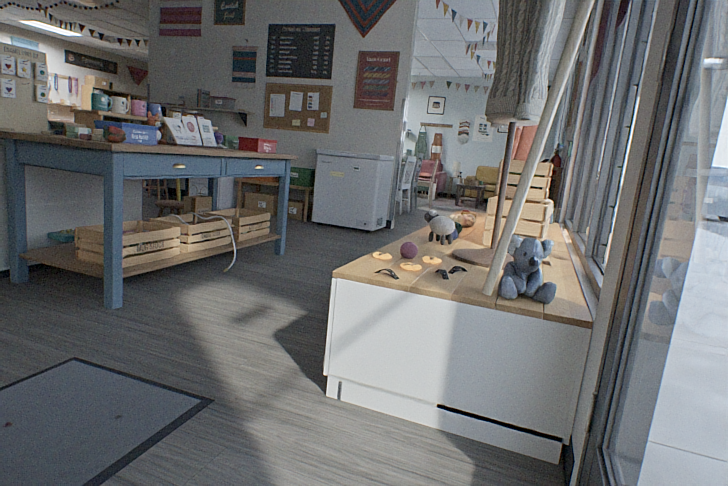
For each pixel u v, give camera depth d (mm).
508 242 1388
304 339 2112
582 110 3625
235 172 2978
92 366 1673
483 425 1455
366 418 1531
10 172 2355
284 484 1195
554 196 4272
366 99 5458
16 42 10393
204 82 6231
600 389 1078
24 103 2404
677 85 888
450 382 1474
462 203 10101
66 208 2773
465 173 11326
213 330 2110
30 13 8974
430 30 7368
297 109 5785
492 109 1833
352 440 1406
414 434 1469
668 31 949
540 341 1359
